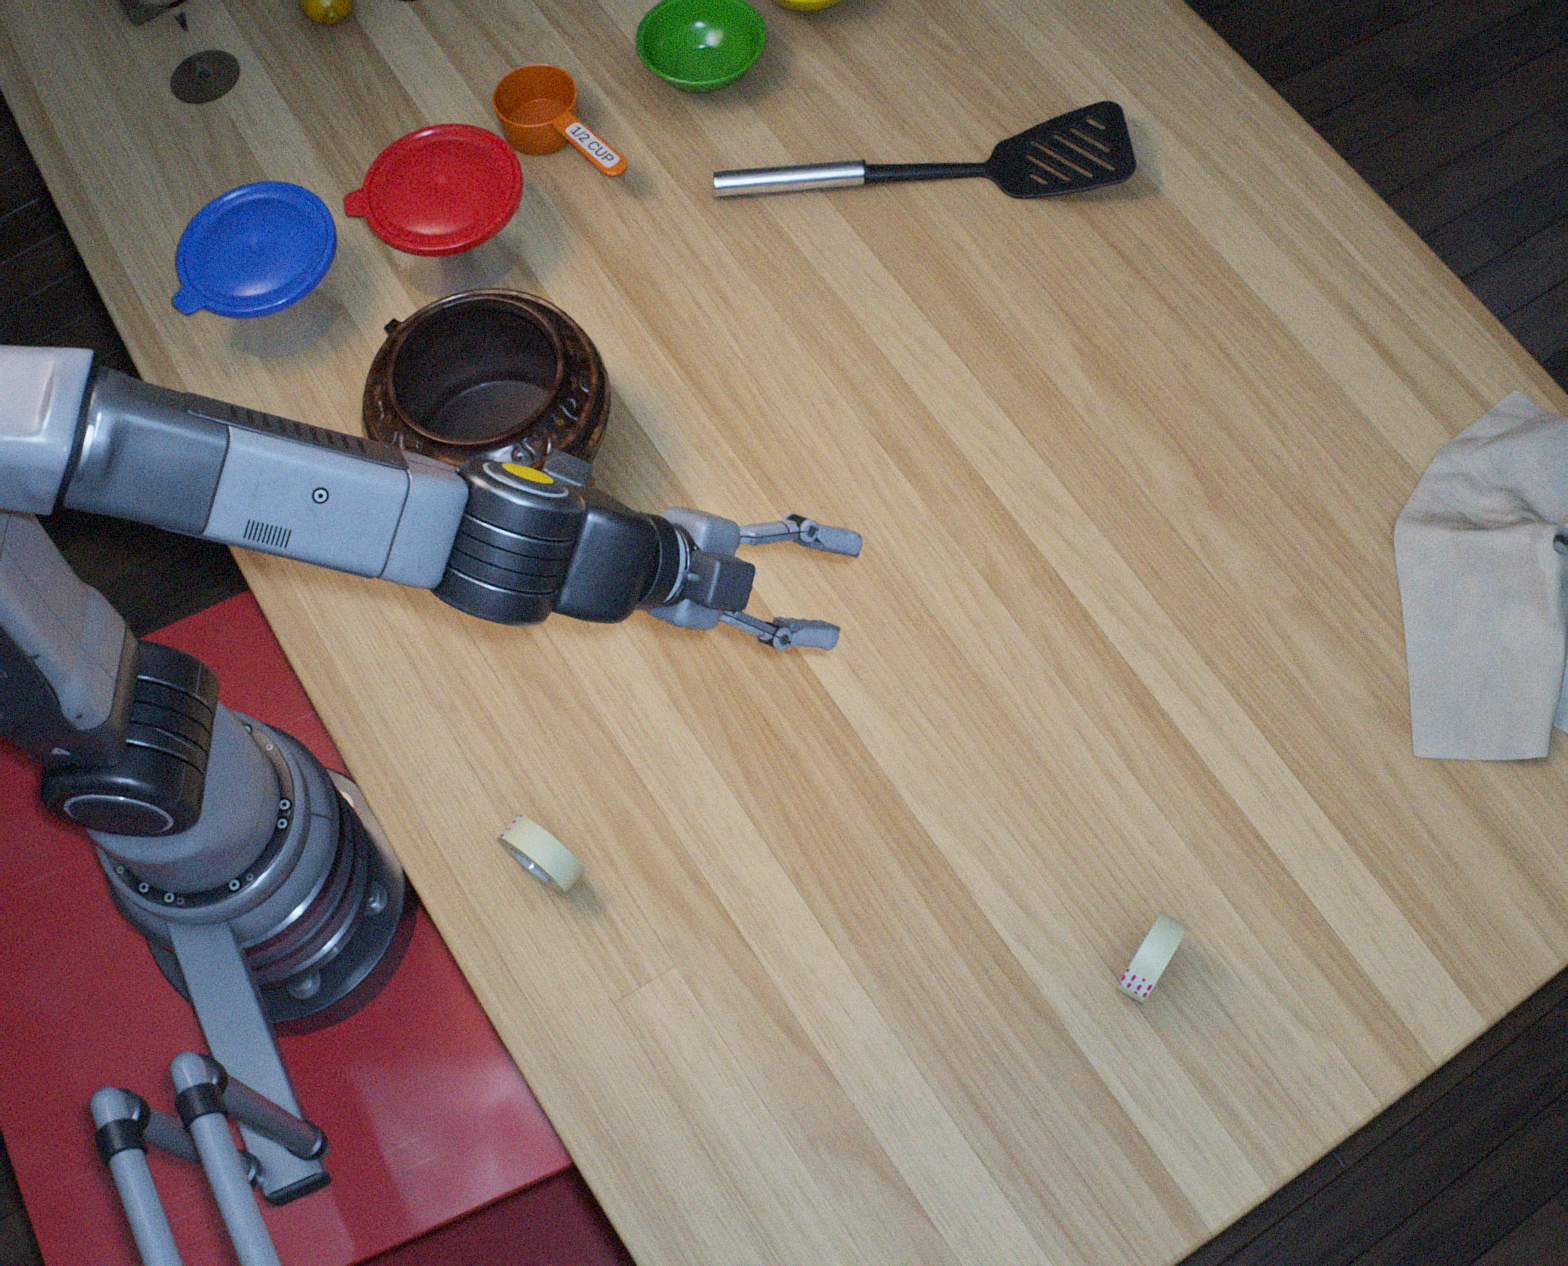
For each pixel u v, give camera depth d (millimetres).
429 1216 1203
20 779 1348
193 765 983
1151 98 1406
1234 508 1236
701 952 1096
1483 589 1189
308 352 1296
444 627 1196
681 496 1240
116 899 1130
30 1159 1214
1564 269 2392
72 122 1404
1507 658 1178
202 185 1370
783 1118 1050
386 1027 1264
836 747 1157
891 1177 1034
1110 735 1160
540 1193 1831
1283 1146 1039
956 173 1361
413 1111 1237
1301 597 1205
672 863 1122
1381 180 2459
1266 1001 1080
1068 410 1272
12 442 657
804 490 1242
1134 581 1210
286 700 1380
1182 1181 1031
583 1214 1822
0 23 1460
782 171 1345
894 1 1453
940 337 1300
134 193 1368
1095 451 1256
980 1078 1060
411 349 1216
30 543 801
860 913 1107
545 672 1181
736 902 1110
